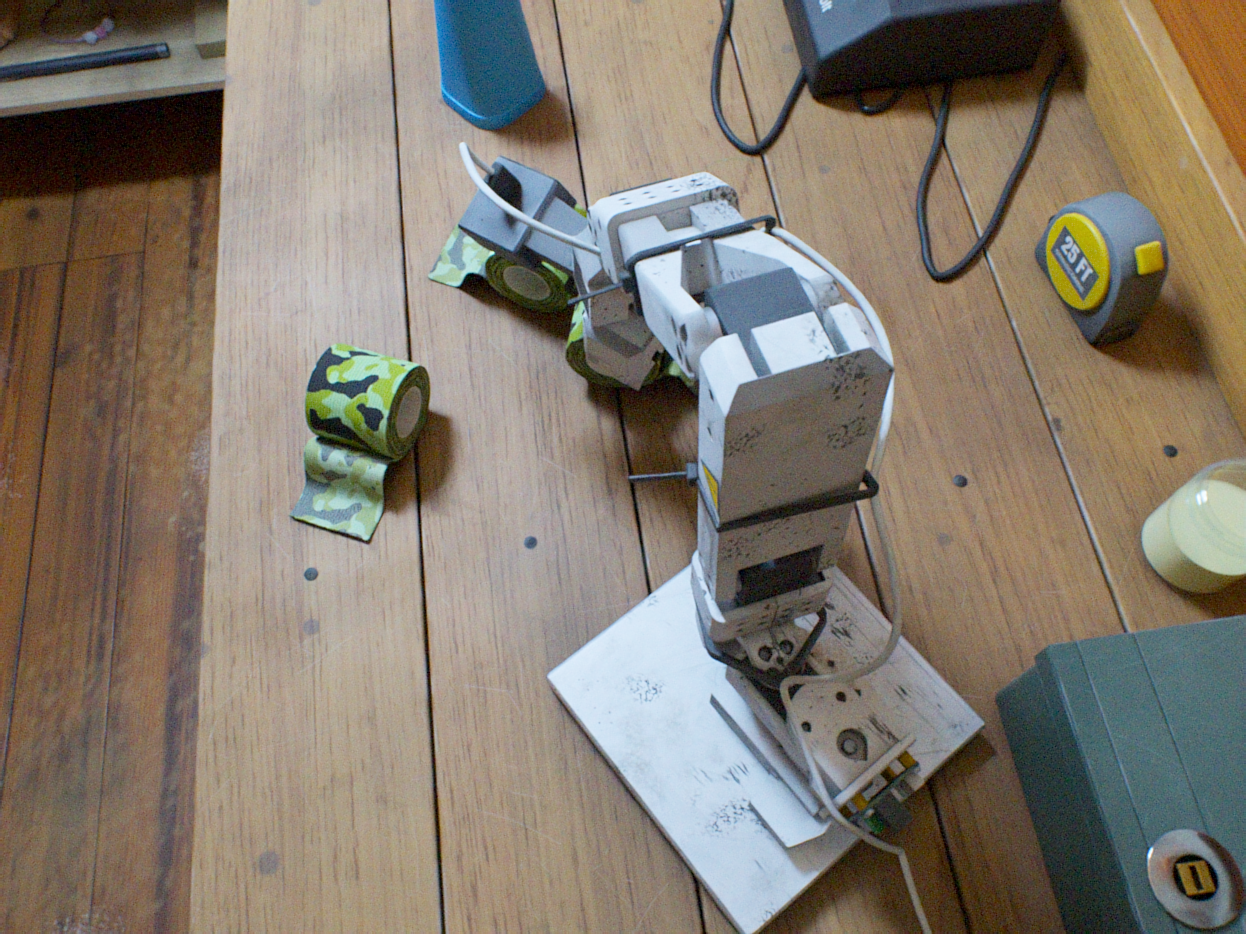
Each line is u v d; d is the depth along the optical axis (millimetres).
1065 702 426
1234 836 399
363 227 655
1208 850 395
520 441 584
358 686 524
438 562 553
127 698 1442
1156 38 610
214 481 578
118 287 1760
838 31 656
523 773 502
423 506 567
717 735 492
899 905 471
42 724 1430
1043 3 641
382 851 488
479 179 418
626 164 672
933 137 674
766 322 299
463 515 564
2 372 1690
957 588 537
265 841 492
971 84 694
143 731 1421
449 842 489
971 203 649
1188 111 585
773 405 281
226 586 550
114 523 1563
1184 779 409
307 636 537
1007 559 543
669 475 347
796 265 322
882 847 430
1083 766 417
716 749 489
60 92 1612
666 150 676
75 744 1416
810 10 676
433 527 562
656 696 501
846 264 631
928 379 593
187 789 1384
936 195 652
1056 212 644
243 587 550
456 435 587
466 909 476
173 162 1881
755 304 302
